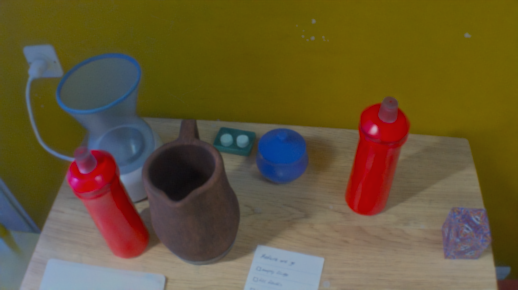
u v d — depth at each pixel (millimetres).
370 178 607
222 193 539
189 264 630
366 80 732
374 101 767
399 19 628
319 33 671
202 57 735
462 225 588
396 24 636
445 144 775
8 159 1063
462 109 750
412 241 643
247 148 779
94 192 501
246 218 683
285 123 838
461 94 723
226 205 557
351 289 596
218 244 576
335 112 800
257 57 723
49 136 957
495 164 853
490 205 969
